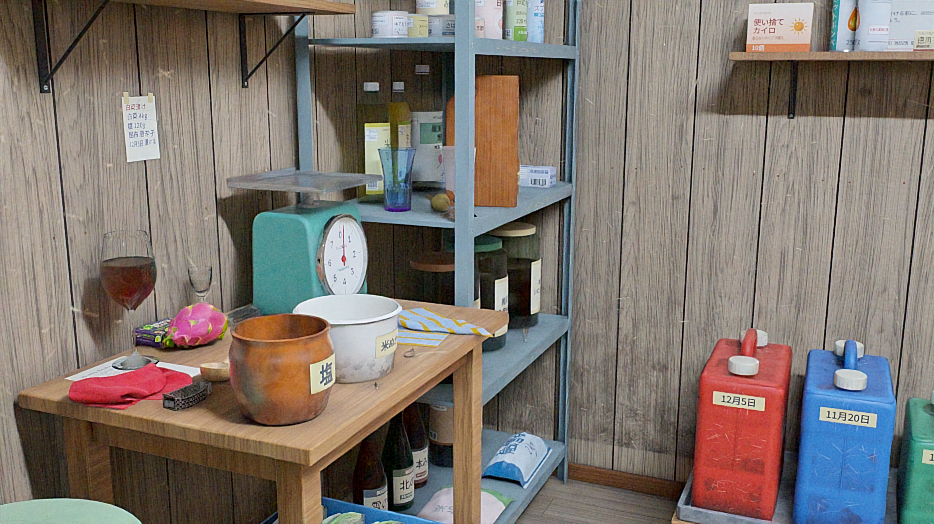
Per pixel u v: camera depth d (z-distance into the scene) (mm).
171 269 1668
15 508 1167
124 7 1508
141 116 1563
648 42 2425
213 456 1296
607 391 2664
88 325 1493
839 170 2300
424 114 2293
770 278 2416
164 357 1516
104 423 1293
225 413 1270
